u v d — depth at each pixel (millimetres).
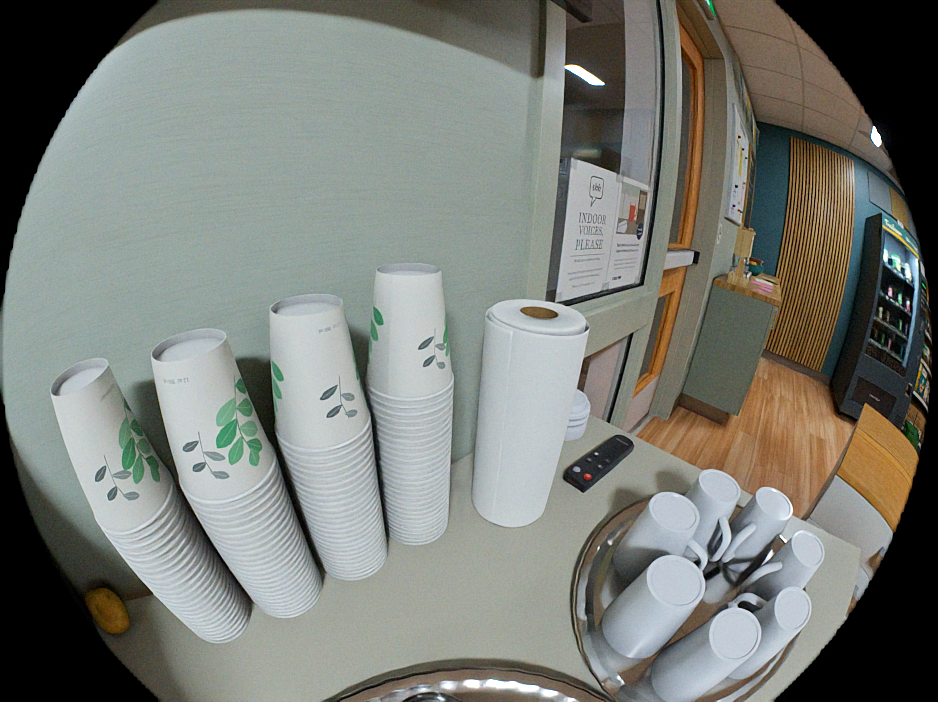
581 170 606
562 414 373
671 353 1866
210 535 226
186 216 226
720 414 1931
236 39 183
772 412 2057
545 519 453
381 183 341
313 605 308
